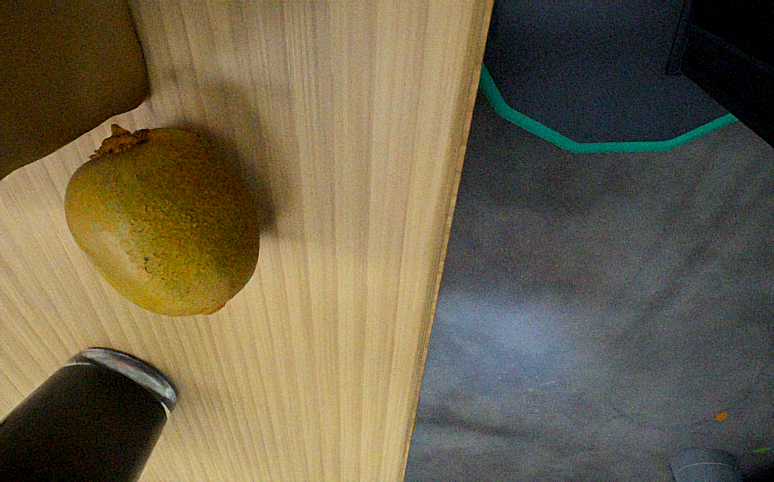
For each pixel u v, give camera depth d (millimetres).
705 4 533
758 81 427
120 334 214
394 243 150
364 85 118
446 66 111
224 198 119
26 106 92
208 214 114
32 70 93
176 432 273
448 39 107
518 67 650
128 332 212
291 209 148
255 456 276
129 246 105
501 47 637
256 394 228
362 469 262
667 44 600
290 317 184
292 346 197
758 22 429
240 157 139
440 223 142
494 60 649
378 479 267
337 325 182
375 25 108
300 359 202
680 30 581
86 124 108
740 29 459
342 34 111
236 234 122
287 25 111
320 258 160
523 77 657
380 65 114
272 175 141
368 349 189
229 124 132
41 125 96
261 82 122
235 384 225
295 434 248
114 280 113
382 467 256
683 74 613
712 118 649
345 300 172
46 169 156
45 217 171
